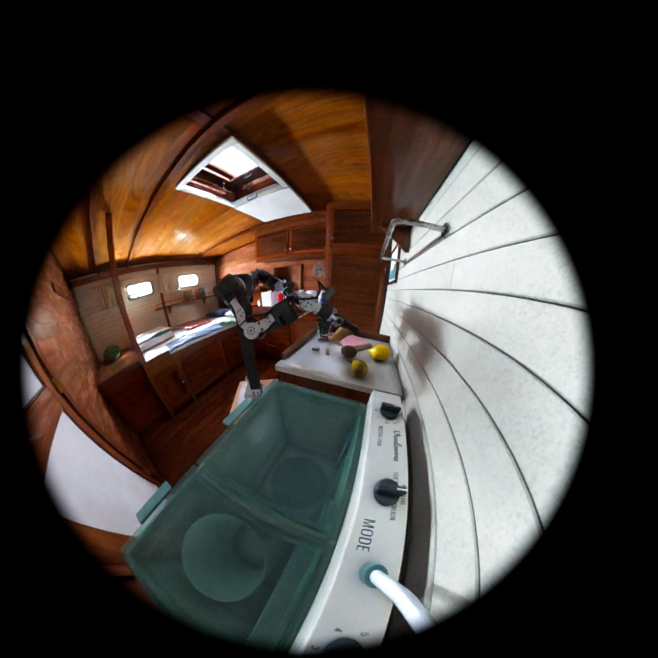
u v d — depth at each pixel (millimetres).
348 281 1223
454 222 125
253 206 817
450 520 75
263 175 511
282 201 793
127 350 1152
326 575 79
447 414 177
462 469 103
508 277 58
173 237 900
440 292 240
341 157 312
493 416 84
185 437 1057
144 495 319
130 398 841
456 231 132
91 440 207
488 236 66
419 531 107
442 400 203
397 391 431
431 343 293
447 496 103
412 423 303
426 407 257
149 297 1375
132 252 673
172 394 1159
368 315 1324
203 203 596
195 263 1876
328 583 62
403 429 247
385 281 1103
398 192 196
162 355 1006
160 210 431
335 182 562
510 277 56
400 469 179
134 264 945
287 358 608
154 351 1126
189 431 1124
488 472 64
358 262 1091
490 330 102
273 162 365
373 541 97
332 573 73
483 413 101
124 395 779
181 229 829
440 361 235
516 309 58
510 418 60
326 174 483
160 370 1009
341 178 507
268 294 1846
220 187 531
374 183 188
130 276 971
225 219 966
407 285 517
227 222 1040
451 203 108
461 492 85
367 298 1241
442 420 187
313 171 461
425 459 194
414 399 331
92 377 484
